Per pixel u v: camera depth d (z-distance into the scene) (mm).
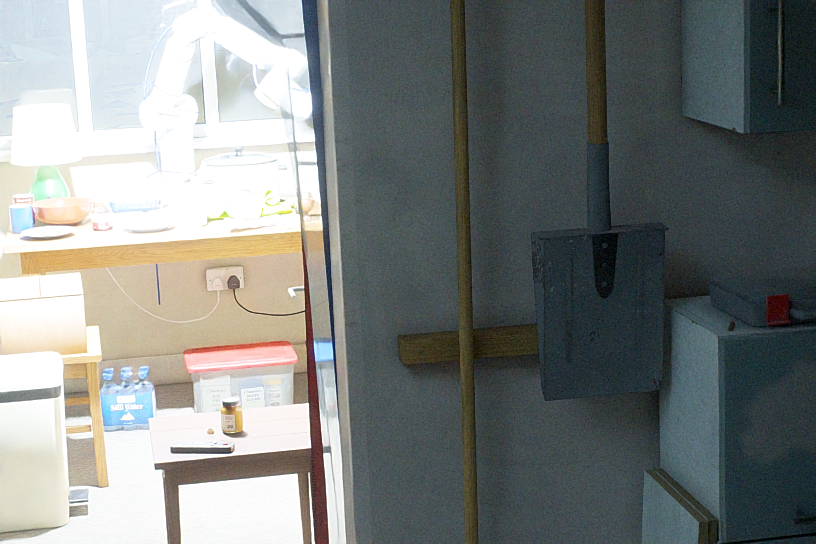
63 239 5864
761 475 2839
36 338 5428
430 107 2978
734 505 2840
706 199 3107
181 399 6550
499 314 3075
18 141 6181
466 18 2959
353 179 2977
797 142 3119
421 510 3120
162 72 6208
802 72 2755
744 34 2745
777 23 2696
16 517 5152
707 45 2910
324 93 3048
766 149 3110
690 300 3062
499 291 3067
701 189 3101
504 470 3136
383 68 2949
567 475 3161
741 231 3132
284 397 6316
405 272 3027
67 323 5441
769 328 2832
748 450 2825
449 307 3055
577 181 3054
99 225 5985
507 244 3053
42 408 5094
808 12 2737
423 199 3008
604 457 3168
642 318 2987
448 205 3018
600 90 2893
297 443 4419
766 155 3112
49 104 6343
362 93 2951
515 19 2976
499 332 3033
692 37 2980
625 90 3038
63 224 6083
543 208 3052
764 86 2747
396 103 2965
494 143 3012
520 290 3074
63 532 5137
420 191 3004
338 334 3123
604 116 2906
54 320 5430
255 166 6242
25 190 6539
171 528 4375
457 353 3022
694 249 3121
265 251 6015
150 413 6157
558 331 2964
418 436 3092
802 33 2742
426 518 3125
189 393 6631
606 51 3018
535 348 3048
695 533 2866
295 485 5476
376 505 3102
